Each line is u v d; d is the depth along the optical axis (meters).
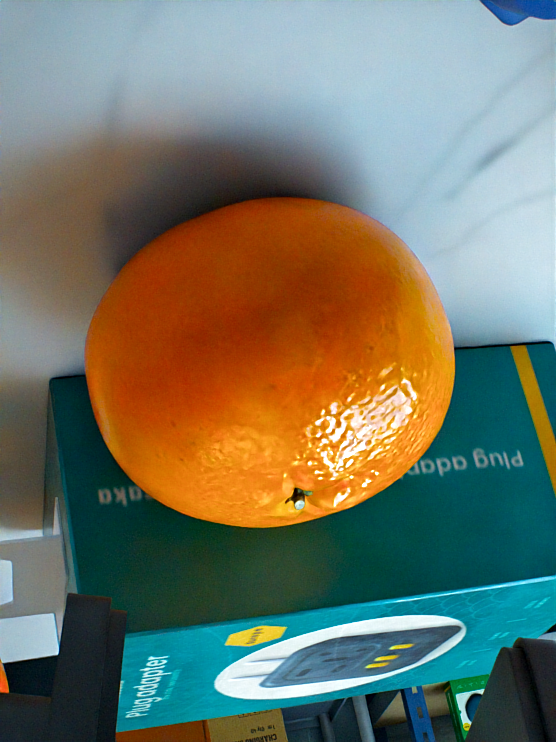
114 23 0.161
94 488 0.239
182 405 0.184
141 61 0.169
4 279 0.212
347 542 0.248
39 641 0.410
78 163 0.187
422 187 0.215
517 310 0.266
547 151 0.212
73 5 0.156
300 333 0.180
